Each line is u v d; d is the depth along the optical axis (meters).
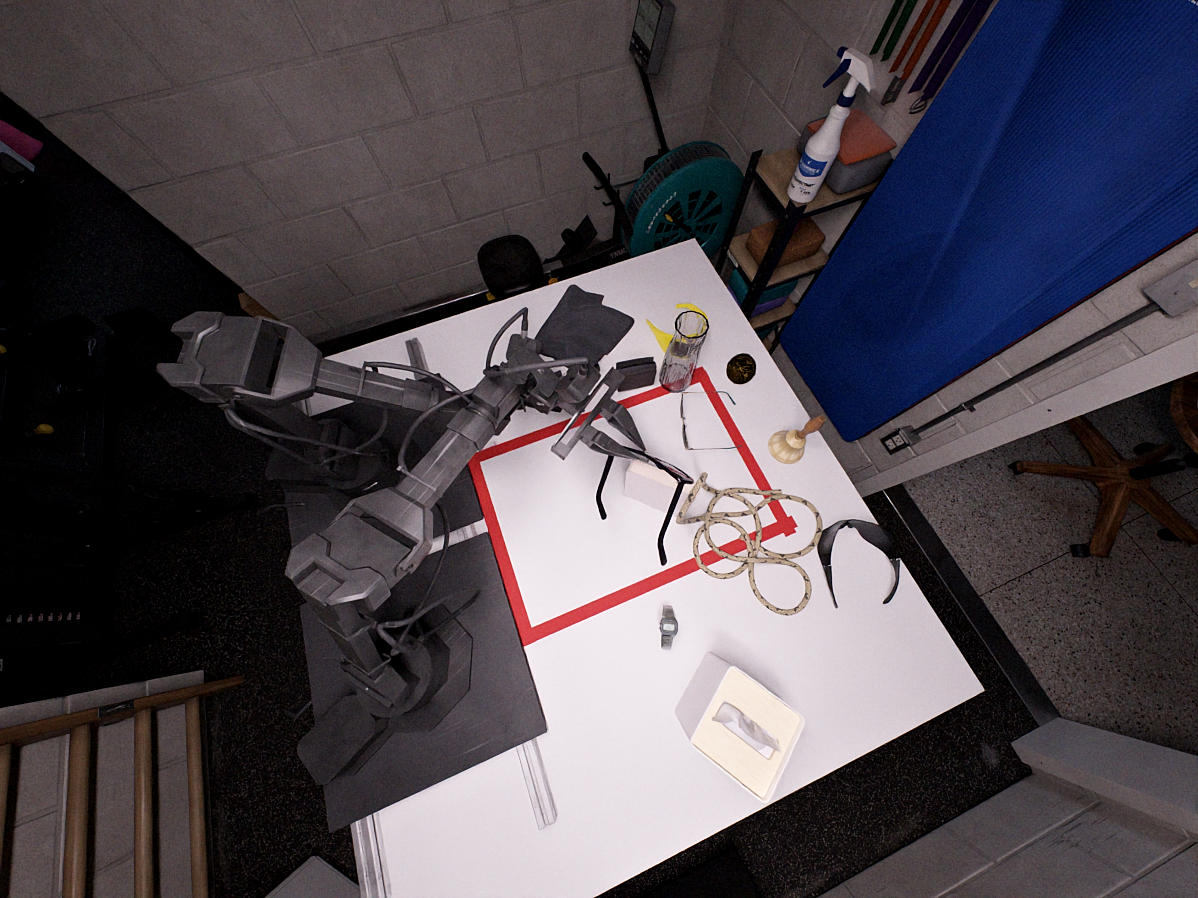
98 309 2.111
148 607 1.600
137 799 1.119
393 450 0.810
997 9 0.745
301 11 1.066
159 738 1.307
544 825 0.634
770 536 0.815
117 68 1.033
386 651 0.641
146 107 1.110
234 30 1.051
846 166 1.044
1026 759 1.381
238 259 1.541
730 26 1.440
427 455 0.469
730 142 1.661
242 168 1.307
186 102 1.130
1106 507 1.606
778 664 0.736
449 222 1.731
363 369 0.500
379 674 0.539
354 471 0.737
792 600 0.773
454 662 0.700
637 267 1.060
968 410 1.142
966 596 1.587
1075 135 0.712
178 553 1.672
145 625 1.578
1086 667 1.502
